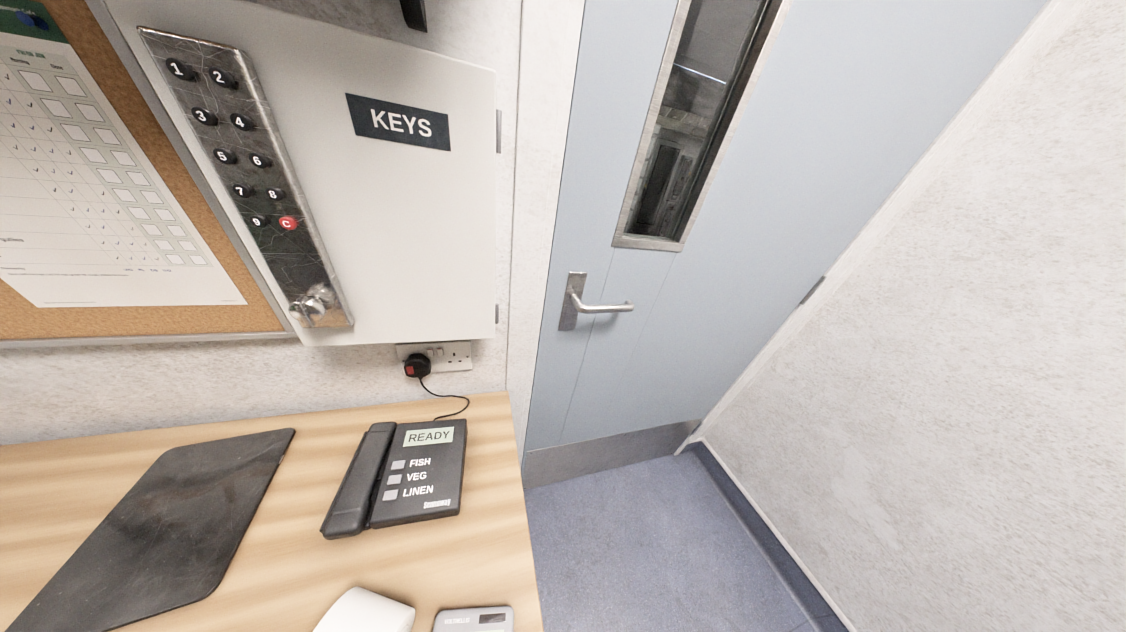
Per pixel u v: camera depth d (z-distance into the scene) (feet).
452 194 0.972
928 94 1.578
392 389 1.850
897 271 2.264
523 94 1.051
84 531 1.085
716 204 1.650
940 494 2.086
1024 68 1.643
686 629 2.753
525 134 1.134
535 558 3.063
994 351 1.838
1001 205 1.789
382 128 0.810
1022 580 1.762
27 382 1.209
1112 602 1.494
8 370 1.160
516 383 2.147
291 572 1.081
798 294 2.533
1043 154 1.642
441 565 1.171
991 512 1.869
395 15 0.857
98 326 1.113
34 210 0.865
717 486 4.120
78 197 0.875
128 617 0.910
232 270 1.123
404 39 0.893
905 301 2.227
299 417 1.647
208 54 0.614
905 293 2.225
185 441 1.431
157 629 0.914
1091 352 1.533
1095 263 1.512
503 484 1.498
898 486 2.304
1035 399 1.702
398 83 0.761
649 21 1.038
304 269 0.946
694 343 2.558
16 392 1.222
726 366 3.043
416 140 0.849
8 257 0.914
